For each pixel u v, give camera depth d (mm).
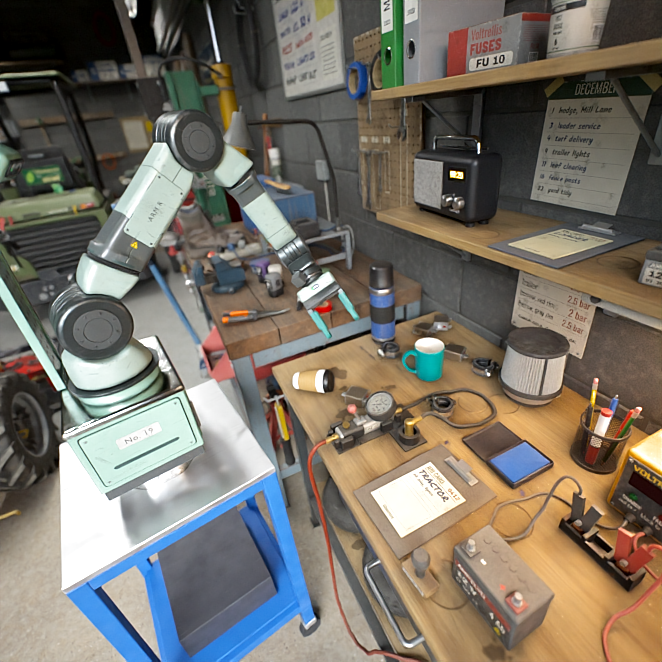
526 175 900
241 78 2747
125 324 662
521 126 874
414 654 990
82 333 621
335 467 820
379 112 1313
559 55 567
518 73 585
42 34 5427
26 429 1816
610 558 584
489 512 696
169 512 753
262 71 2311
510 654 519
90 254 629
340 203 1867
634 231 727
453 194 877
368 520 708
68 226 3392
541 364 841
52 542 1599
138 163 6782
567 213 837
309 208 1567
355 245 1853
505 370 925
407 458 821
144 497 791
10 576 1492
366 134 1428
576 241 714
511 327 1088
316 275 889
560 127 792
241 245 1876
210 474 824
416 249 1398
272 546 1256
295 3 1658
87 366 641
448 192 893
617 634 526
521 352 850
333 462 833
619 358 829
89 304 615
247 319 1273
